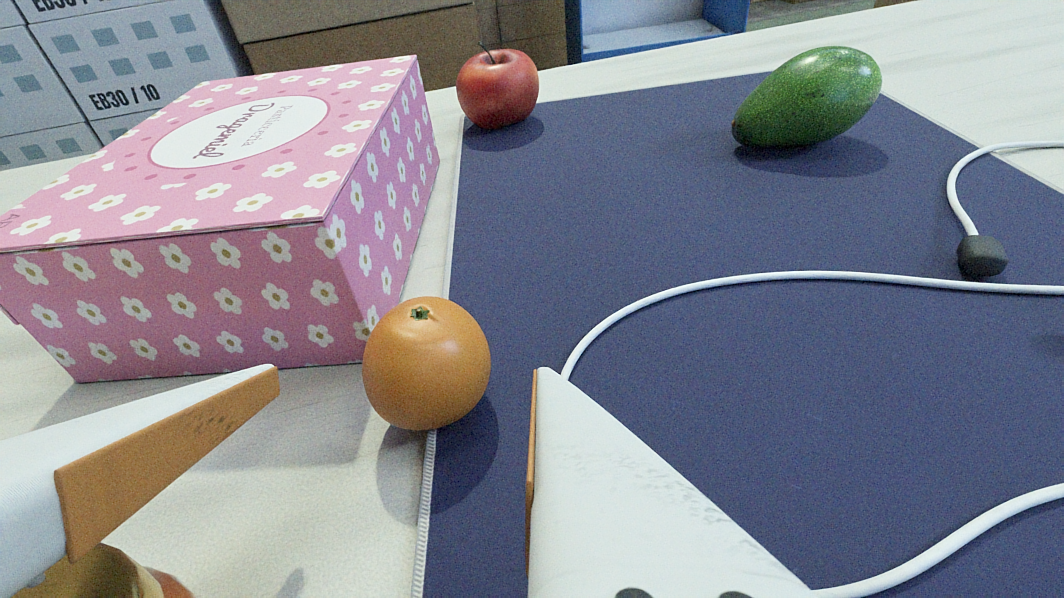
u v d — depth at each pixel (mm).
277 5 1262
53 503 92
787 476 176
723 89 452
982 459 172
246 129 285
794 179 323
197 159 258
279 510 193
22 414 250
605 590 59
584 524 72
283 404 234
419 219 337
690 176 342
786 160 343
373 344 185
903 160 325
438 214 351
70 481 94
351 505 191
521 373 227
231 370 253
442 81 1441
